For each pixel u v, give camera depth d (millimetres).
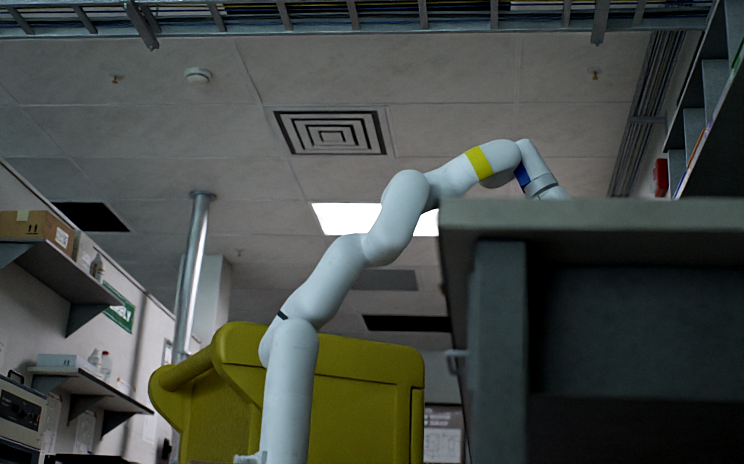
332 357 3085
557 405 1051
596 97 4619
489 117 4860
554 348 1022
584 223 950
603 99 4634
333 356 3087
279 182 5750
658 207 948
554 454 1380
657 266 1041
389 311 8180
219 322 6947
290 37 4249
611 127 4896
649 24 3285
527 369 1018
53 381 4338
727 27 1863
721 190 2174
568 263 1046
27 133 5293
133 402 4910
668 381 999
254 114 4954
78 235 4293
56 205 6264
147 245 6914
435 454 9034
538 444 1304
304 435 1939
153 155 5480
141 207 6234
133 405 4957
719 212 940
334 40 4262
